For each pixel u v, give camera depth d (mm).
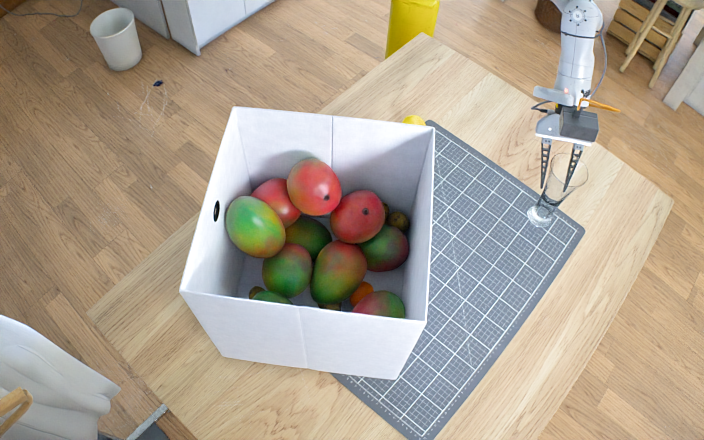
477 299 1010
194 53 2611
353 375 935
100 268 2010
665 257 2064
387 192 982
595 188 1149
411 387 925
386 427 892
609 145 2364
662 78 2635
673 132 2430
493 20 2793
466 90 1288
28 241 2062
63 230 2092
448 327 982
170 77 2529
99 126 2374
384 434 885
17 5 2904
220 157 786
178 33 2580
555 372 938
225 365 943
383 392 920
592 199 1134
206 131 2354
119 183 2212
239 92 2474
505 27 2767
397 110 1248
